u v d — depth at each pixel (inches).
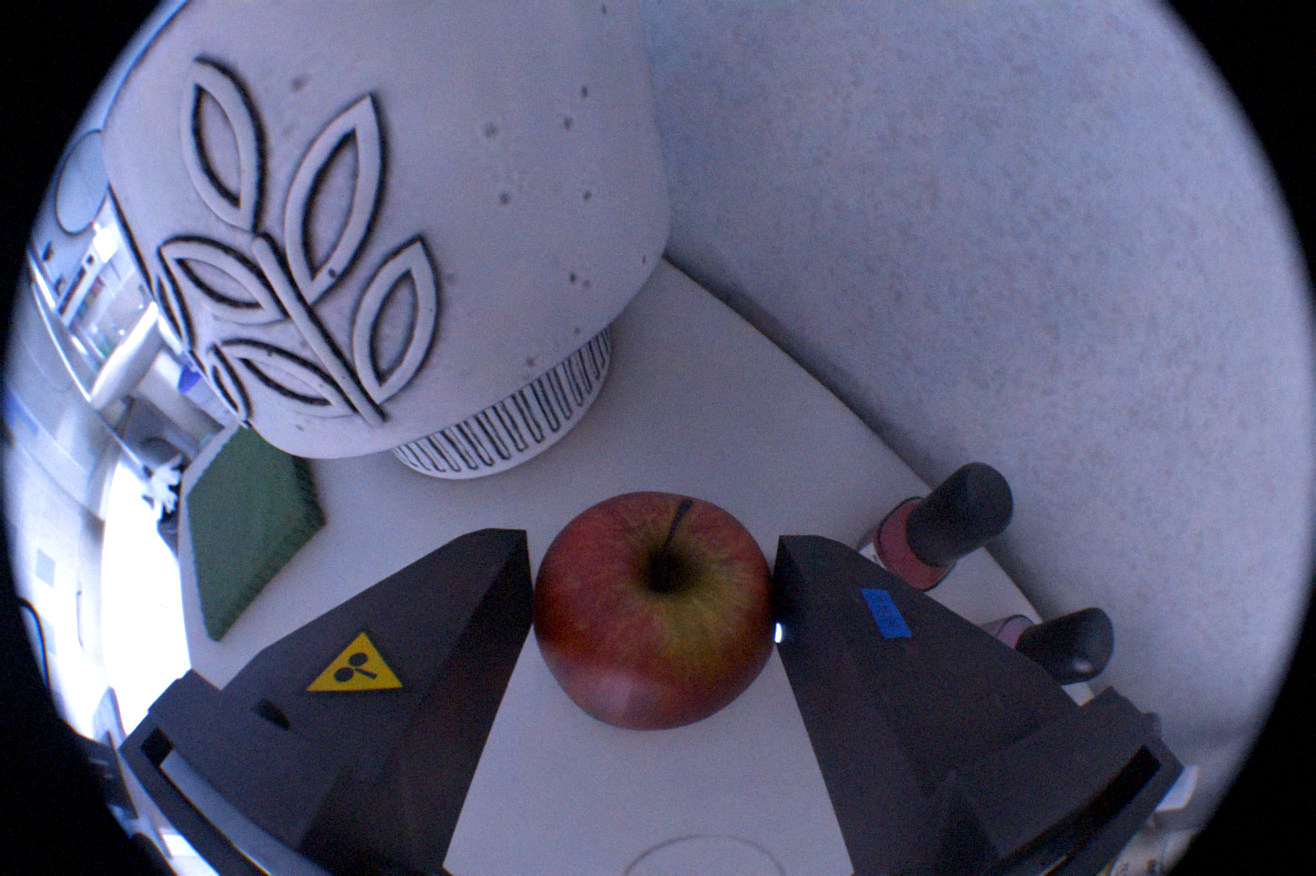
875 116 3.84
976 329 4.51
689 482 6.11
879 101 3.64
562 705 4.50
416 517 5.87
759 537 5.64
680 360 7.34
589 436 6.57
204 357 2.04
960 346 4.89
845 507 5.81
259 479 5.70
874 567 3.14
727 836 3.50
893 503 5.80
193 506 5.30
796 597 3.17
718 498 5.97
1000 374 4.49
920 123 3.42
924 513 3.93
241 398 2.36
